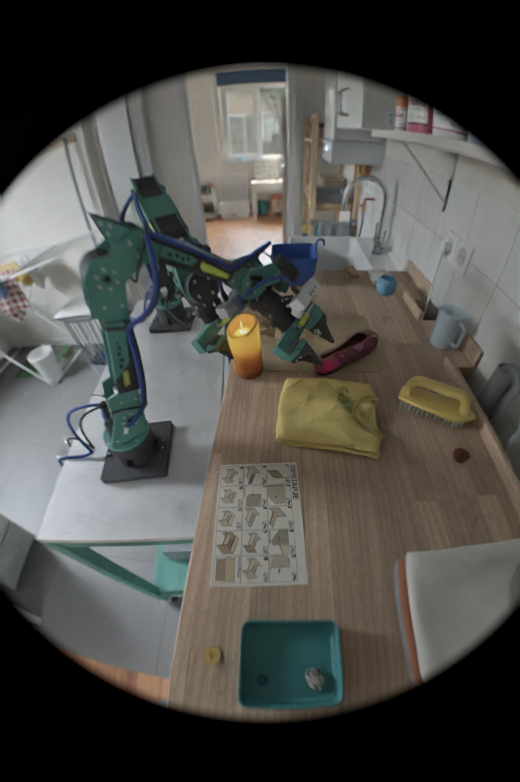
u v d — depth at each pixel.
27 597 1.089
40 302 2.193
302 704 0.288
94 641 0.996
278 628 0.362
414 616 0.322
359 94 0.773
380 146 1.290
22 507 1.416
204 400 0.739
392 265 1.294
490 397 0.612
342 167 2.283
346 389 0.649
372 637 0.350
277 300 0.570
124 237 0.350
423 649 0.291
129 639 1.016
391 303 0.964
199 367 0.833
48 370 2.061
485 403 0.628
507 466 0.486
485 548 0.364
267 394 0.682
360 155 1.331
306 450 0.569
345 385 0.650
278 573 0.417
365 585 0.399
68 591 1.134
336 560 0.427
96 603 1.108
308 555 0.434
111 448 0.544
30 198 1.599
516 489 0.456
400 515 0.470
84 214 1.657
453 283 0.821
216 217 5.331
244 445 0.583
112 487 0.574
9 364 2.345
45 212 1.681
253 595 0.397
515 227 0.539
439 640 0.295
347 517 0.473
